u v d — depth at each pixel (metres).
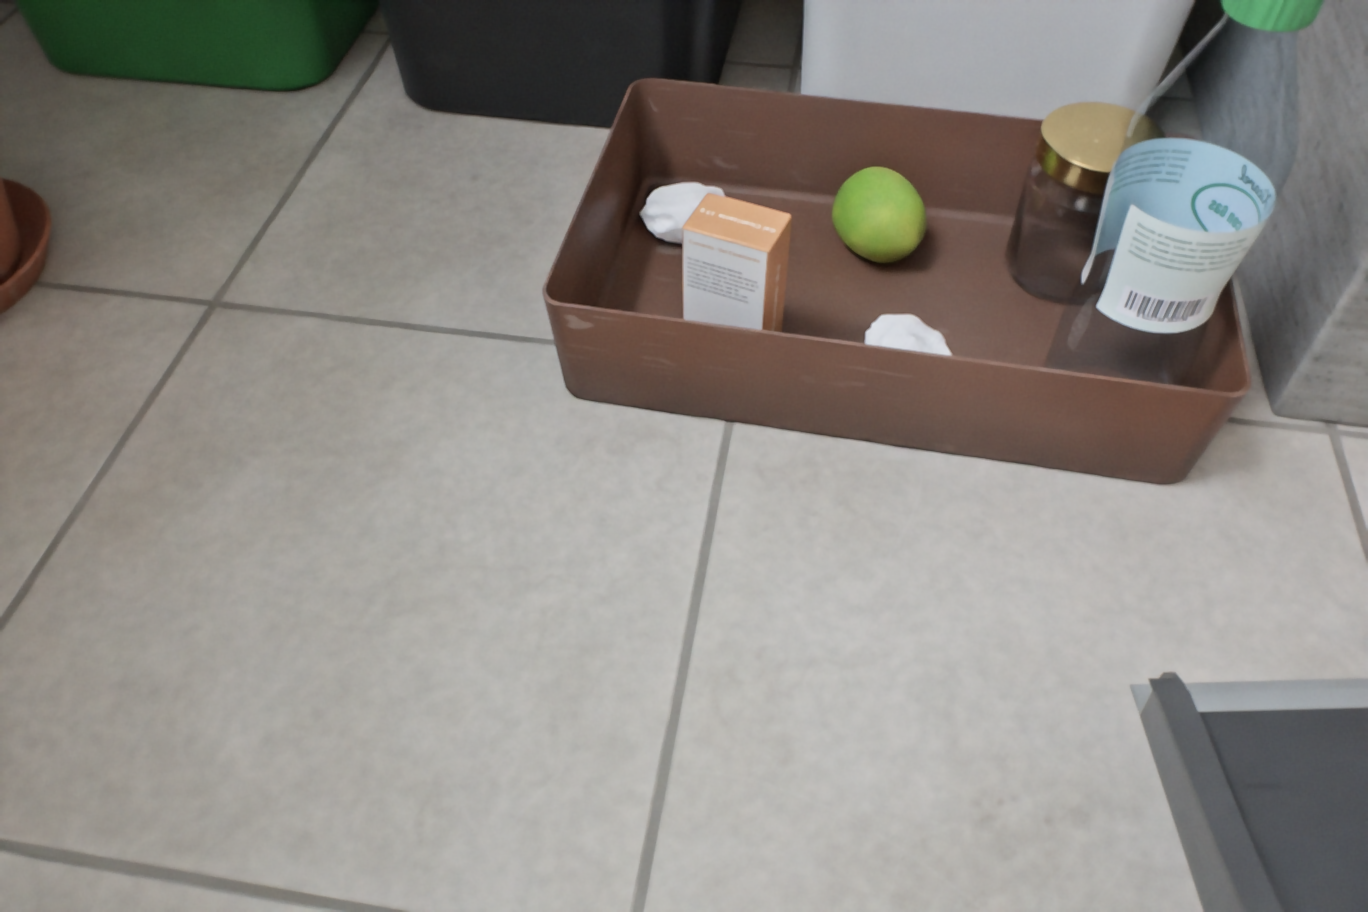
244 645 0.462
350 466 0.526
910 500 0.510
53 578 0.485
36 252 0.601
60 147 0.703
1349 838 0.402
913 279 0.607
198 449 0.534
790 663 0.454
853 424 0.523
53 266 0.626
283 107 0.732
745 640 0.462
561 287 0.528
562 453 0.531
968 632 0.463
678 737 0.433
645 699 0.444
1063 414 0.487
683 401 0.535
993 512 0.505
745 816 0.412
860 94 0.665
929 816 0.411
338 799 0.417
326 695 0.446
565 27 0.656
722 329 0.488
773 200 0.655
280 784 0.422
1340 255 0.489
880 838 0.406
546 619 0.469
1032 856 0.401
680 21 0.642
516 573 0.485
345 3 0.757
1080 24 0.608
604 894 0.394
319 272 0.620
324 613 0.472
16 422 0.546
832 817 0.411
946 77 0.646
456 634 0.465
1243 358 0.472
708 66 0.682
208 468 0.526
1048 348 0.570
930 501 0.510
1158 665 0.453
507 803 0.416
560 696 0.445
